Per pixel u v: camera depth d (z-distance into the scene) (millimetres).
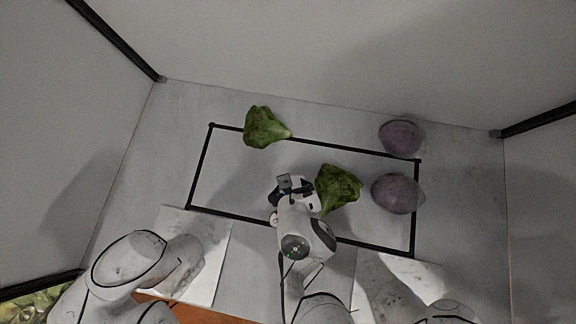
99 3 656
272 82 884
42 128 637
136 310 447
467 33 514
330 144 920
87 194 808
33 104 607
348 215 843
